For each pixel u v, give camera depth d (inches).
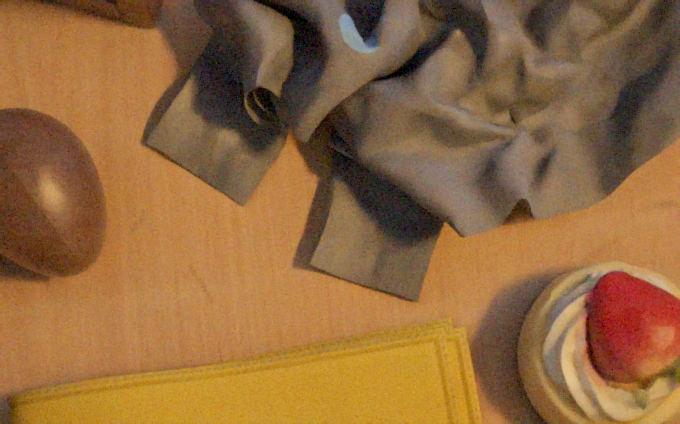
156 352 27.24
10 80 28.45
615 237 27.66
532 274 27.51
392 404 26.56
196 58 28.52
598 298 25.16
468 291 27.45
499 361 27.15
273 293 27.47
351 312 27.38
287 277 27.54
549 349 25.49
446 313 27.36
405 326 27.22
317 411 26.53
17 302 27.46
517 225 27.73
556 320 25.42
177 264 27.61
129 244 27.70
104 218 26.56
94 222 26.23
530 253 27.60
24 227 25.72
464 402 26.67
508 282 27.48
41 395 26.17
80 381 27.12
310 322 27.34
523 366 26.37
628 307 24.81
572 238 27.66
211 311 27.40
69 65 28.51
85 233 26.09
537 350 25.72
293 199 27.87
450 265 27.56
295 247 27.66
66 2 28.45
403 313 27.37
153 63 28.50
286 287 27.49
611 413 25.06
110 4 27.92
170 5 28.77
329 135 28.15
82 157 26.33
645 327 24.56
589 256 27.58
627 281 25.10
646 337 24.53
